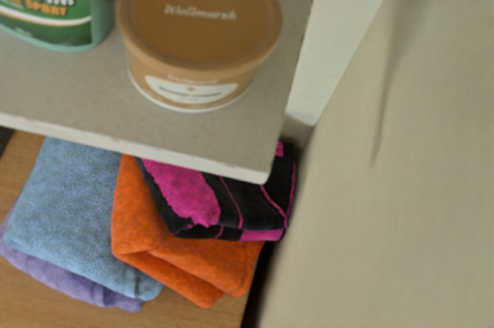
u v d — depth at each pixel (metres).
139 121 0.442
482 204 0.256
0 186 0.806
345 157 0.574
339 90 0.720
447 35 0.370
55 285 0.733
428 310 0.278
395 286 0.333
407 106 0.416
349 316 0.403
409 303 0.305
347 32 0.664
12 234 0.712
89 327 0.753
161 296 0.778
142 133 0.439
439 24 0.393
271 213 0.788
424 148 0.355
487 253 0.238
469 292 0.243
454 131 0.315
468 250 0.257
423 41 0.421
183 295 0.756
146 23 0.401
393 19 0.537
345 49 0.690
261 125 0.452
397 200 0.378
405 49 0.465
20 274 0.767
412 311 0.297
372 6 0.621
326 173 0.647
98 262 0.714
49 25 0.424
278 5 0.416
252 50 0.402
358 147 0.531
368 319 0.361
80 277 0.739
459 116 0.313
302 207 0.737
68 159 0.757
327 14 0.645
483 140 0.275
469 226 0.263
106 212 0.745
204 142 0.441
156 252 0.716
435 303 0.273
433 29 0.404
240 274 0.778
